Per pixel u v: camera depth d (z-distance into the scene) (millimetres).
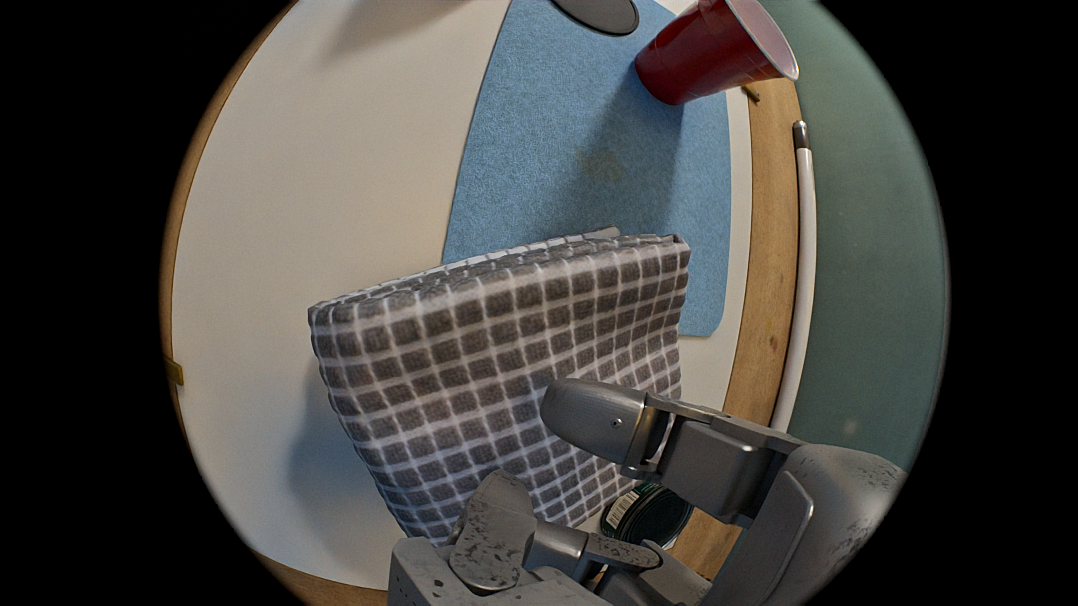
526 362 124
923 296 201
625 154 222
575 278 123
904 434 187
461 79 171
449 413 115
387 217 161
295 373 141
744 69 154
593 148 210
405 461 106
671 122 242
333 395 99
